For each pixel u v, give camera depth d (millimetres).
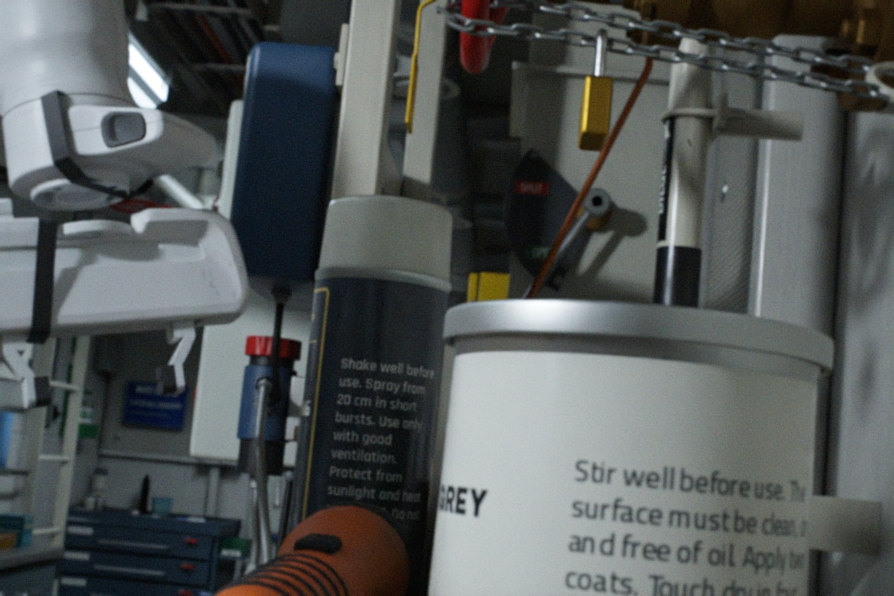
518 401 333
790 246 1114
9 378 4044
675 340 318
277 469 1138
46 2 810
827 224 1115
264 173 993
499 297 2123
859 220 1058
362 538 464
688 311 319
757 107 1409
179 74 2990
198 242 842
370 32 982
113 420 6035
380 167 976
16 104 806
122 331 835
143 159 810
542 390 329
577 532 318
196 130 815
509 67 3073
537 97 1787
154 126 781
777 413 331
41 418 4741
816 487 1087
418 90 1548
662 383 320
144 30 2691
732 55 1618
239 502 5992
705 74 967
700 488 318
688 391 321
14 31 812
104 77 819
